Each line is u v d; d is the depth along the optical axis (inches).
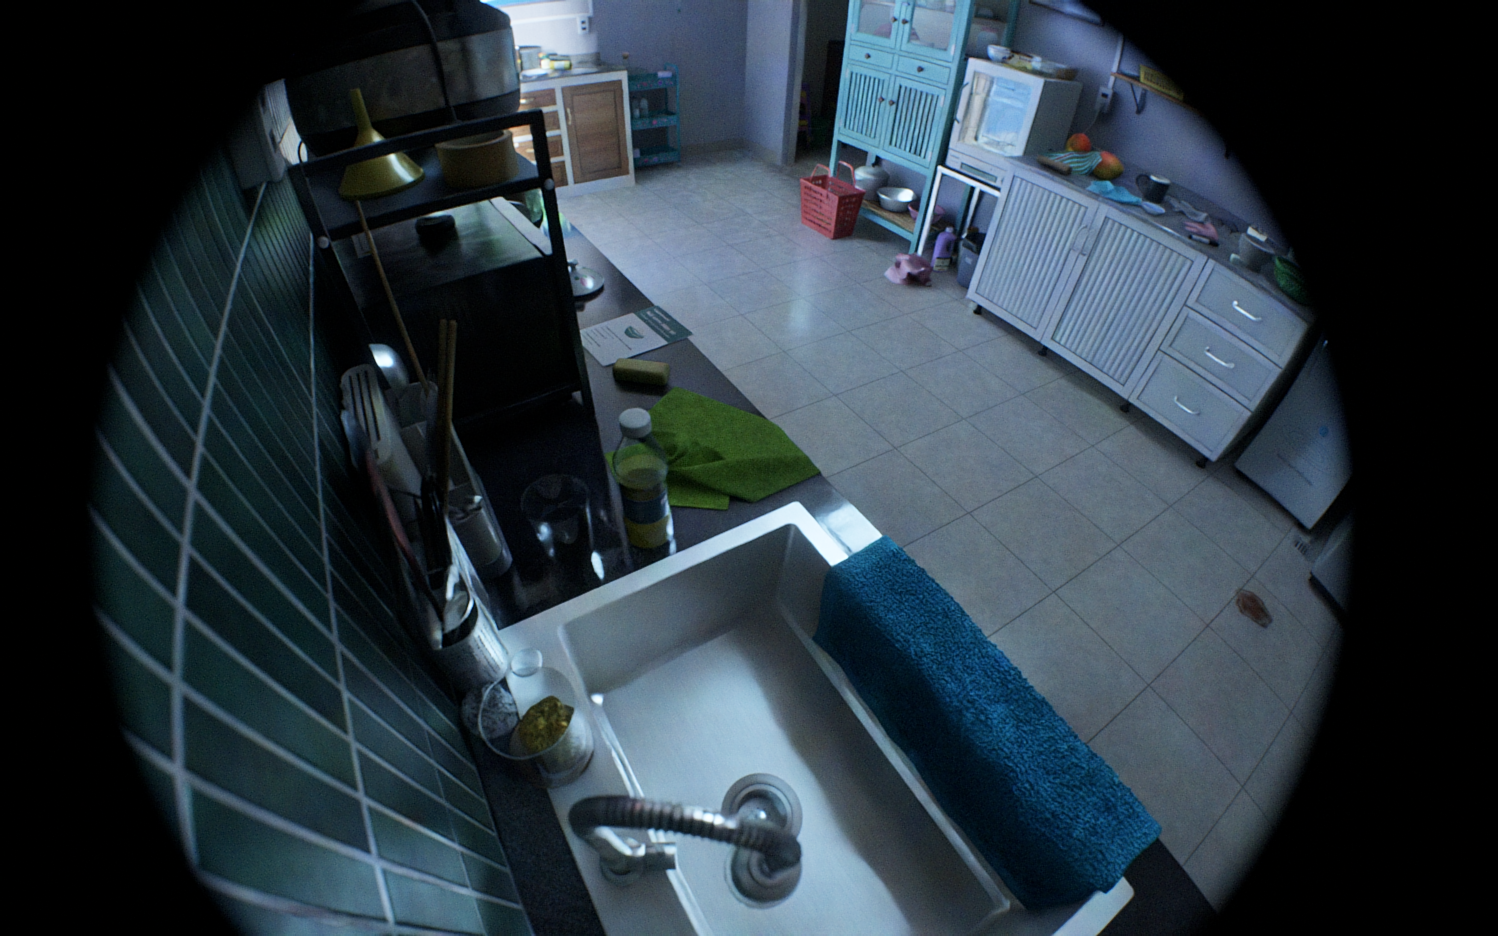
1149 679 61.07
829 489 33.53
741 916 25.84
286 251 23.60
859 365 101.54
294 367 19.21
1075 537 75.35
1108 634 65.16
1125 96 85.25
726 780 30.25
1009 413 93.32
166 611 7.13
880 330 109.90
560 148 147.42
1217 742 55.57
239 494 11.33
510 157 25.46
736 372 99.39
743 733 31.98
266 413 14.68
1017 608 67.65
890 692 28.11
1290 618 66.14
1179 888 19.08
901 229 128.83
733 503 32.65
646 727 32.07
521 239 31.34
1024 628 65.78
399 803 13.11
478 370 32.13
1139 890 19.26
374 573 20.08
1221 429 78.67
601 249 133.18
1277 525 77.63
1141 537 75.53
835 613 30.55
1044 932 19.37
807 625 35.12
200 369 11.04
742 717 32.58
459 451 27.14
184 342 10.47
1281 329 64.73
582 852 20.50
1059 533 75.78
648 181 167.79
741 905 26.18
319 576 14.38
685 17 153.99
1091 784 21.74
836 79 184.89
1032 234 94.89
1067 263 91.18
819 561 30.63
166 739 5.96
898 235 142.85
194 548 8.66
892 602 28.00
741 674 34.33
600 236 138.53
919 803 29.38
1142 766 54.39
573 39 144.59
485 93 28.44
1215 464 86.59
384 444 22.03
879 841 28.17
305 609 12.70
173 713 6.43
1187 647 63.77
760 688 33.77
